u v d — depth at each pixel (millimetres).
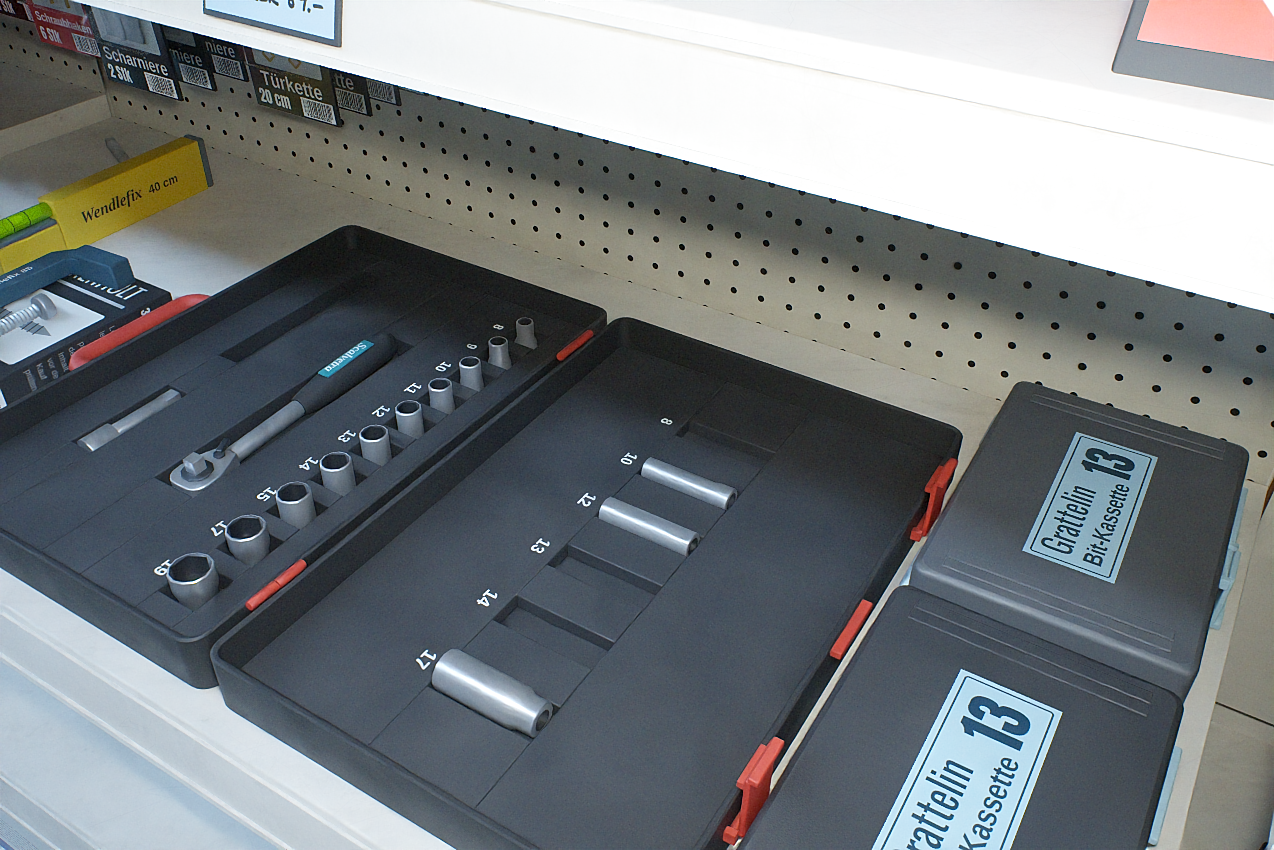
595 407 783
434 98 978
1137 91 276
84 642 623
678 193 890
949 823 482
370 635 608
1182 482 674
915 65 297
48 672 642
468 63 370
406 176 1047
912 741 517
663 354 831
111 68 920
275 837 569
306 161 1112
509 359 827
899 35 309
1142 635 572
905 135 304
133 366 805
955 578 605
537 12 351
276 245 1007
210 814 830
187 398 778
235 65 939
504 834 484
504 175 980
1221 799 814
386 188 1070
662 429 763
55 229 967
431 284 912
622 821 518
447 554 660
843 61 305
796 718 558
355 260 943
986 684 545
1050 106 281
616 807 524
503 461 732
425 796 505
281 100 880
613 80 344
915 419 740
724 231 885
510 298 889
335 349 831
